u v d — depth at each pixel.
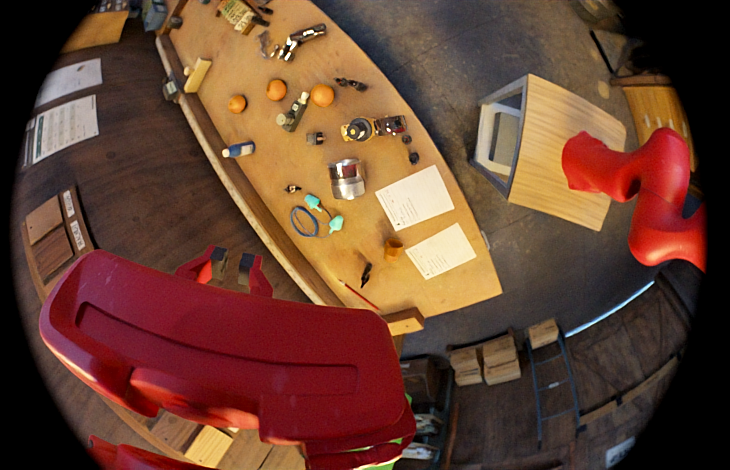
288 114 0.415
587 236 0.937
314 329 0.096
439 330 1.810
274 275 0.608
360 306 0.666
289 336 0.087
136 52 0.289
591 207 0.381
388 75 1.011
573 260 1.056
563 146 0.360
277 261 0.638
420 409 1.772
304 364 0.079
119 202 0.280
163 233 0.372
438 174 0.406
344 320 0.109
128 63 0.269
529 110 0.364
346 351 0.092
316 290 0.619
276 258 0.598
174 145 0.451
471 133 1.022
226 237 0.525
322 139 0.433
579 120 0.300
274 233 0.583
